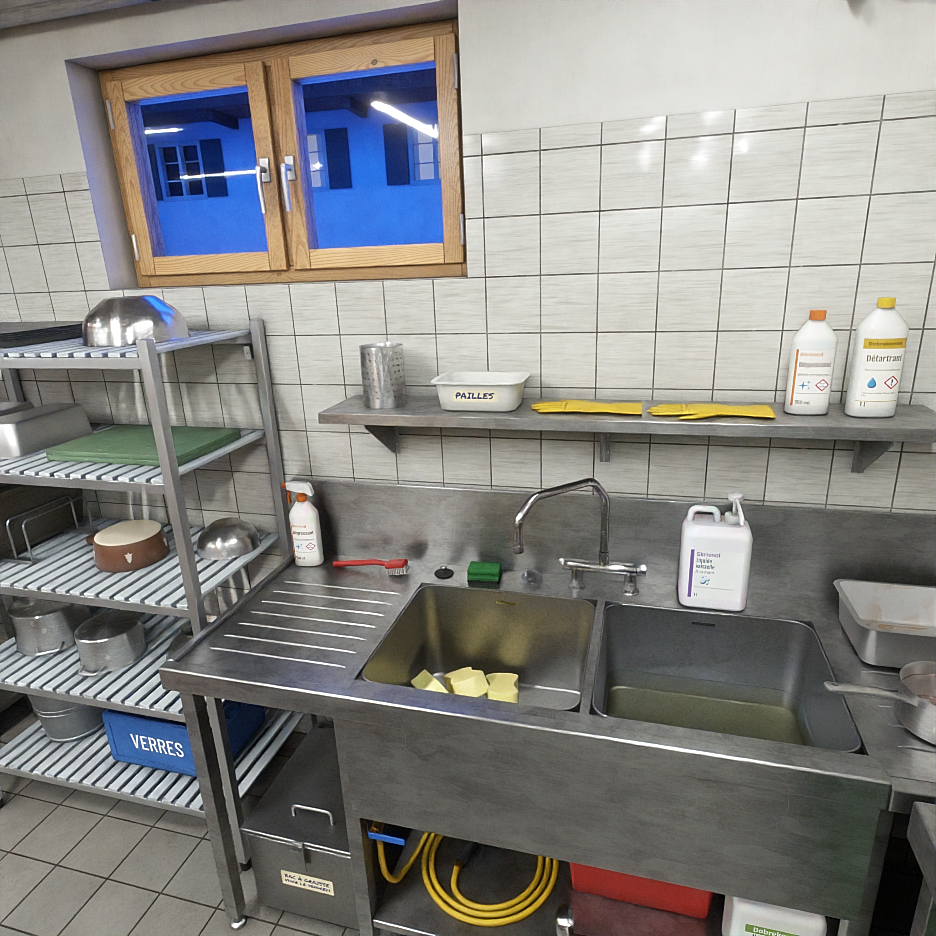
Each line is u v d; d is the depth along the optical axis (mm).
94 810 2274
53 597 1873
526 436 1850
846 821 1183
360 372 1929
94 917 1896
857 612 1647
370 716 1413
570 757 1307
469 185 1680
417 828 1486
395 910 1691
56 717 2234
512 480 1904
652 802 1286
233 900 1803
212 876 2008
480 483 1935
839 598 1629
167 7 1753
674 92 1497
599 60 1517
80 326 1953
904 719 1268
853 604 1646
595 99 1544
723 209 1540
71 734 2278
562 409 1614
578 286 1684
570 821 1358
